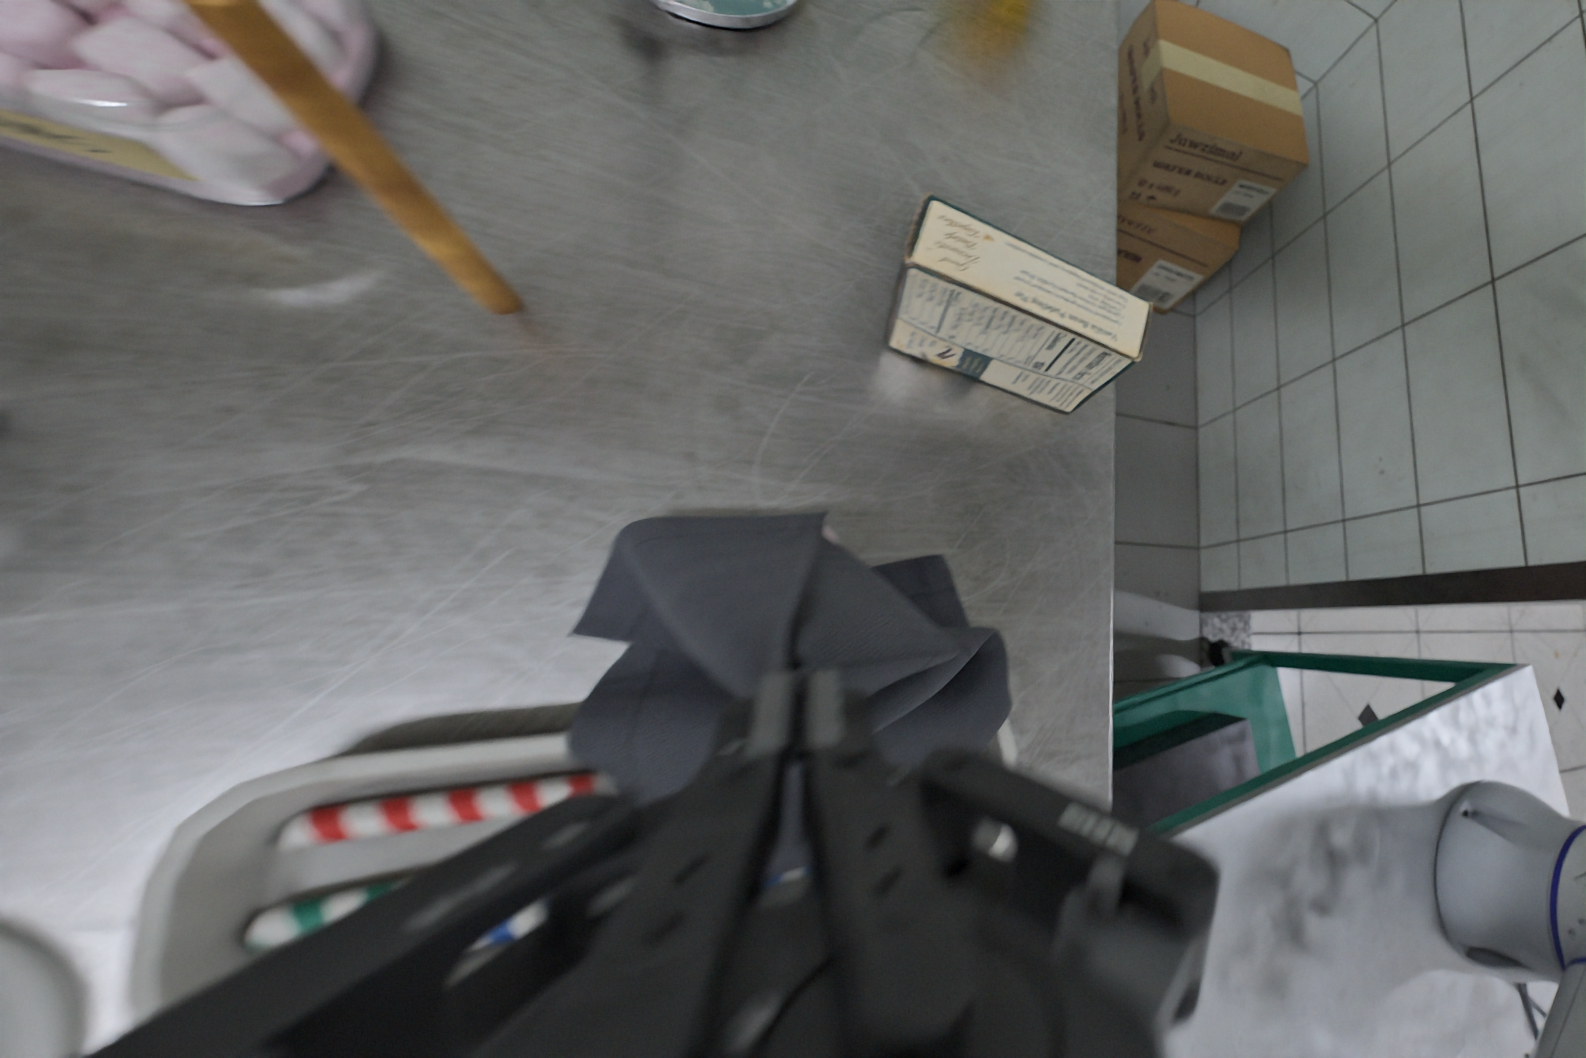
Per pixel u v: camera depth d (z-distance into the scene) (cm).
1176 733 105.6
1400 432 98.0
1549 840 62.0
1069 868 10.1
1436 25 98.9
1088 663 34.6
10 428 19.0
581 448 25.5
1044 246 37.7
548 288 25.9
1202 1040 51.0
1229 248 125.4
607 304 26.8
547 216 26.3
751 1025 6.6
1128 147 106.6
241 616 20.6
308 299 22.5
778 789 11.7
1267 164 107.9
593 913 9.0
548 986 8.5
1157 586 138.5
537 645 23.9
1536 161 82.5
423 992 7.0
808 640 16.3
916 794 11.4
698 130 29.6
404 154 24.4
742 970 7.2
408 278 23.9
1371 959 60.6
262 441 21.4
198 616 20.2
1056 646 33.9
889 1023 6.1
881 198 33.3
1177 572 141.6
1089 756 33.8
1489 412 85.2
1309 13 109.4
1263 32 112.9
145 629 19.6
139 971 16.8
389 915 7.2
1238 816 56.1
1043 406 35.9
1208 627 143.0
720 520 25.3
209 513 20.6
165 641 19.8
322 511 21.8
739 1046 6.4
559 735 21.7
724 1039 6.5
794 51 32.4
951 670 24.3
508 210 25.7
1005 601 33.0
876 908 7.7
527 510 24.4
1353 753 63.9
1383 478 100.1
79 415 19.7
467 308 24.6
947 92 36.3
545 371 25.4
